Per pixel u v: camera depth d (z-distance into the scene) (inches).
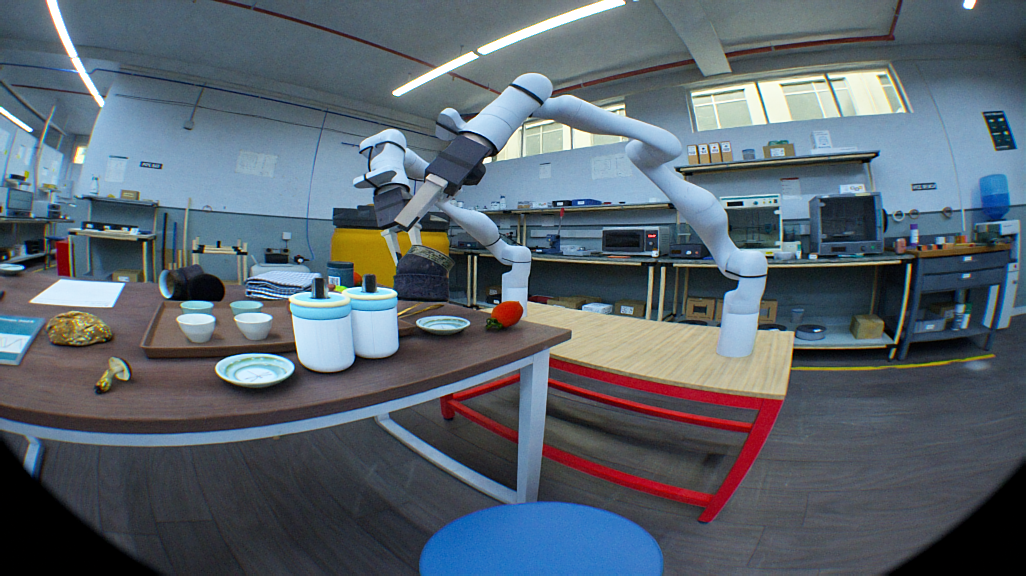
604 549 6.19
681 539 11.05
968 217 40.50
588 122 23.62
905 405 19.45
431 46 96.85
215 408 6.61
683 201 26.81
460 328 21.17
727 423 29.17
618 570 4.22
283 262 105.41
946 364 22.97
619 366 25.68
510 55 104.54
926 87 49.08
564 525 8.71
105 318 9.47
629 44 93.18
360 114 142.81
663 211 107.93
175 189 81.35
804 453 20.19
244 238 101.82
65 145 98.60
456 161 18.00
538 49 100.06
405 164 30.69
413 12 76.32
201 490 9.14
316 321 12.66
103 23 33.77
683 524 13.54
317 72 107.73
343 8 69.81
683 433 33.72
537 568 4.91
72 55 32.24
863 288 62.47
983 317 25.45
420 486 22.46
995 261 22.33
